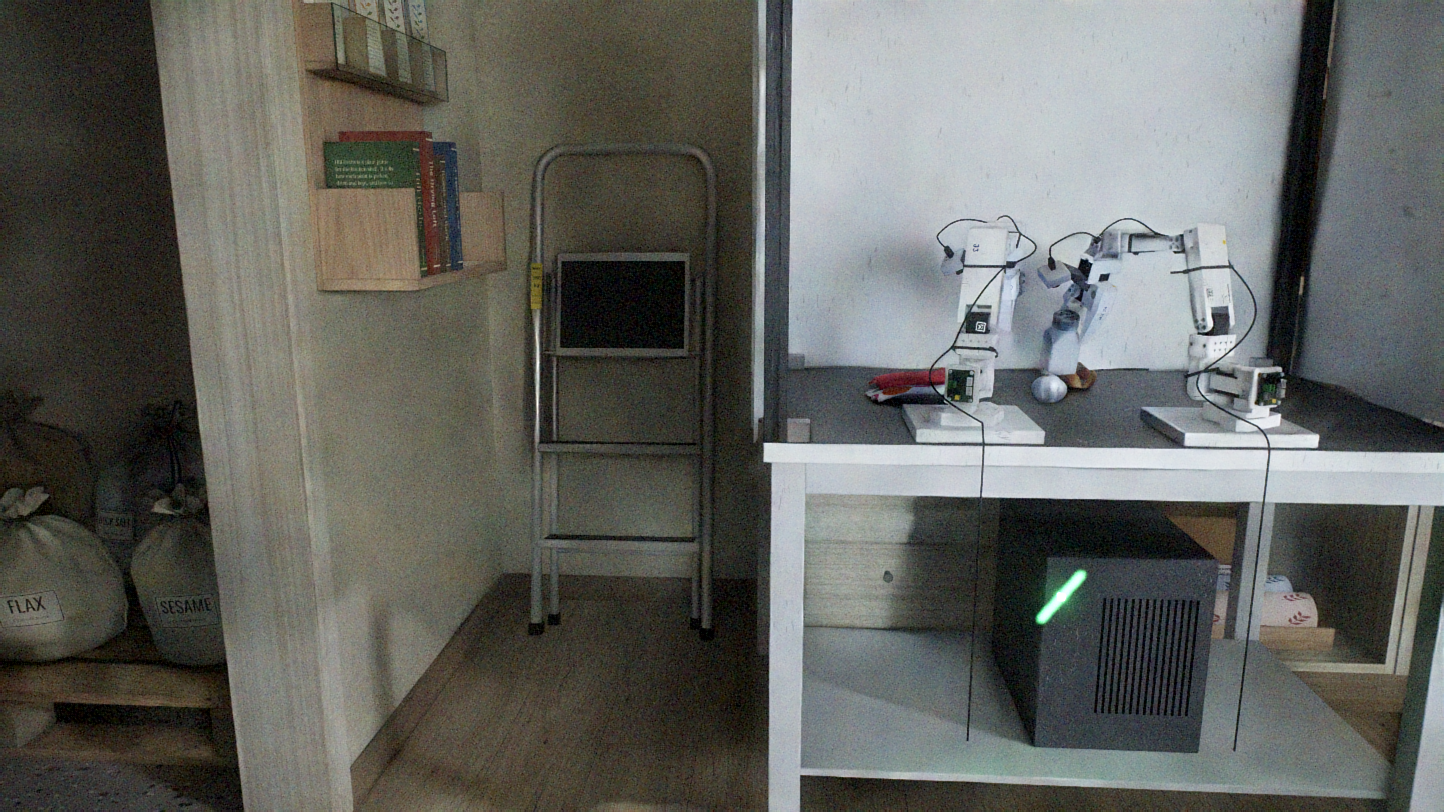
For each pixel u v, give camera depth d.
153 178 2.490
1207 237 1.300
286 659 1.608
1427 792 1.313
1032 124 1.746
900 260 1.805
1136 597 1.417
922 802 1.738
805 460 1.275
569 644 2.368
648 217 2.412
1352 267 1.611
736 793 1.767
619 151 2.359
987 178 1.765
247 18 1.398
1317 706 1.595
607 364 2.498
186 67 1.419
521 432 2.554
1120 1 1.688
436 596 2.150
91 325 2.586
